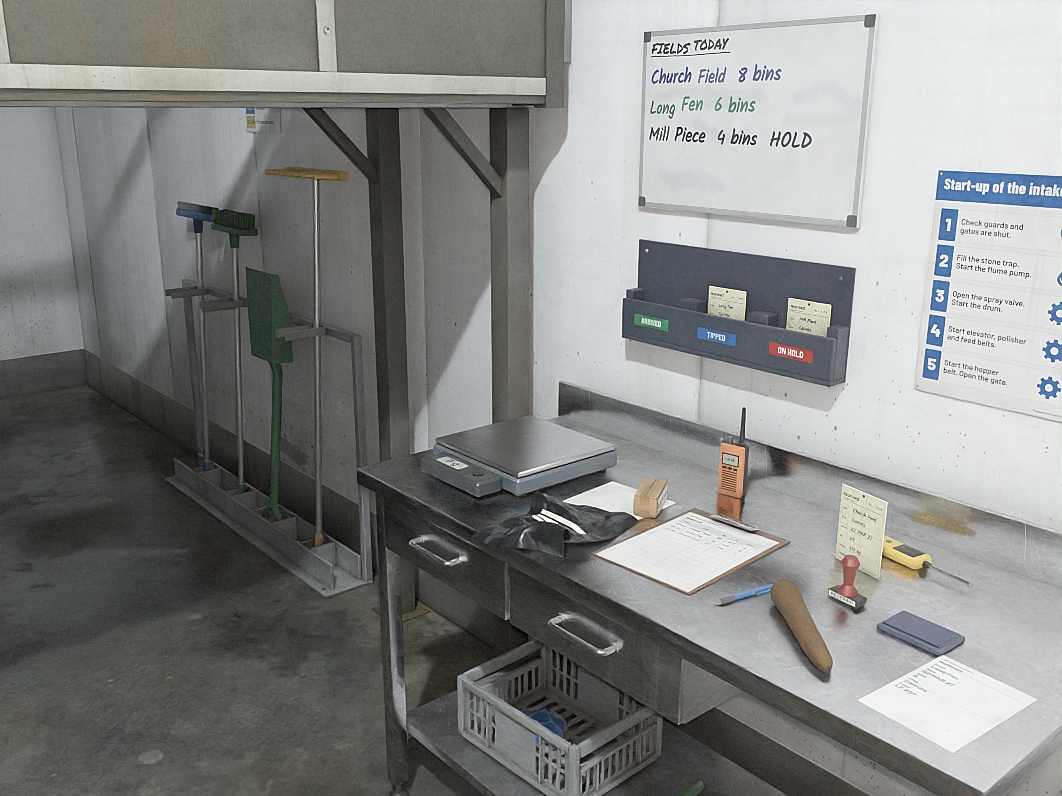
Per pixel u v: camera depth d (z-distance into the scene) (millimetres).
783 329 2100
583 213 2588
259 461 4489
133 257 5309
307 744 2778
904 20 1840
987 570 1811
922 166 1863
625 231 2484
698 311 2296
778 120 2069
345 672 3133
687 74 2230
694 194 2276
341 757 2722
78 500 4508
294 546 3831
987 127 1758
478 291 2999
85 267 5998
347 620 3452
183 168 4573
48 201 6013
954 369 1880
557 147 2620
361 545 3682
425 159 3089
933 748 1306
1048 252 1712
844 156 1967
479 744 2388
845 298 2029
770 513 2065
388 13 2128
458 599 3392
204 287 4400
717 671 1537
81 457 5065
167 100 1872
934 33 1801
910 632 1570
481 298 2994
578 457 2217
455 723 2503
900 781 2143
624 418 2515
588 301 2633
